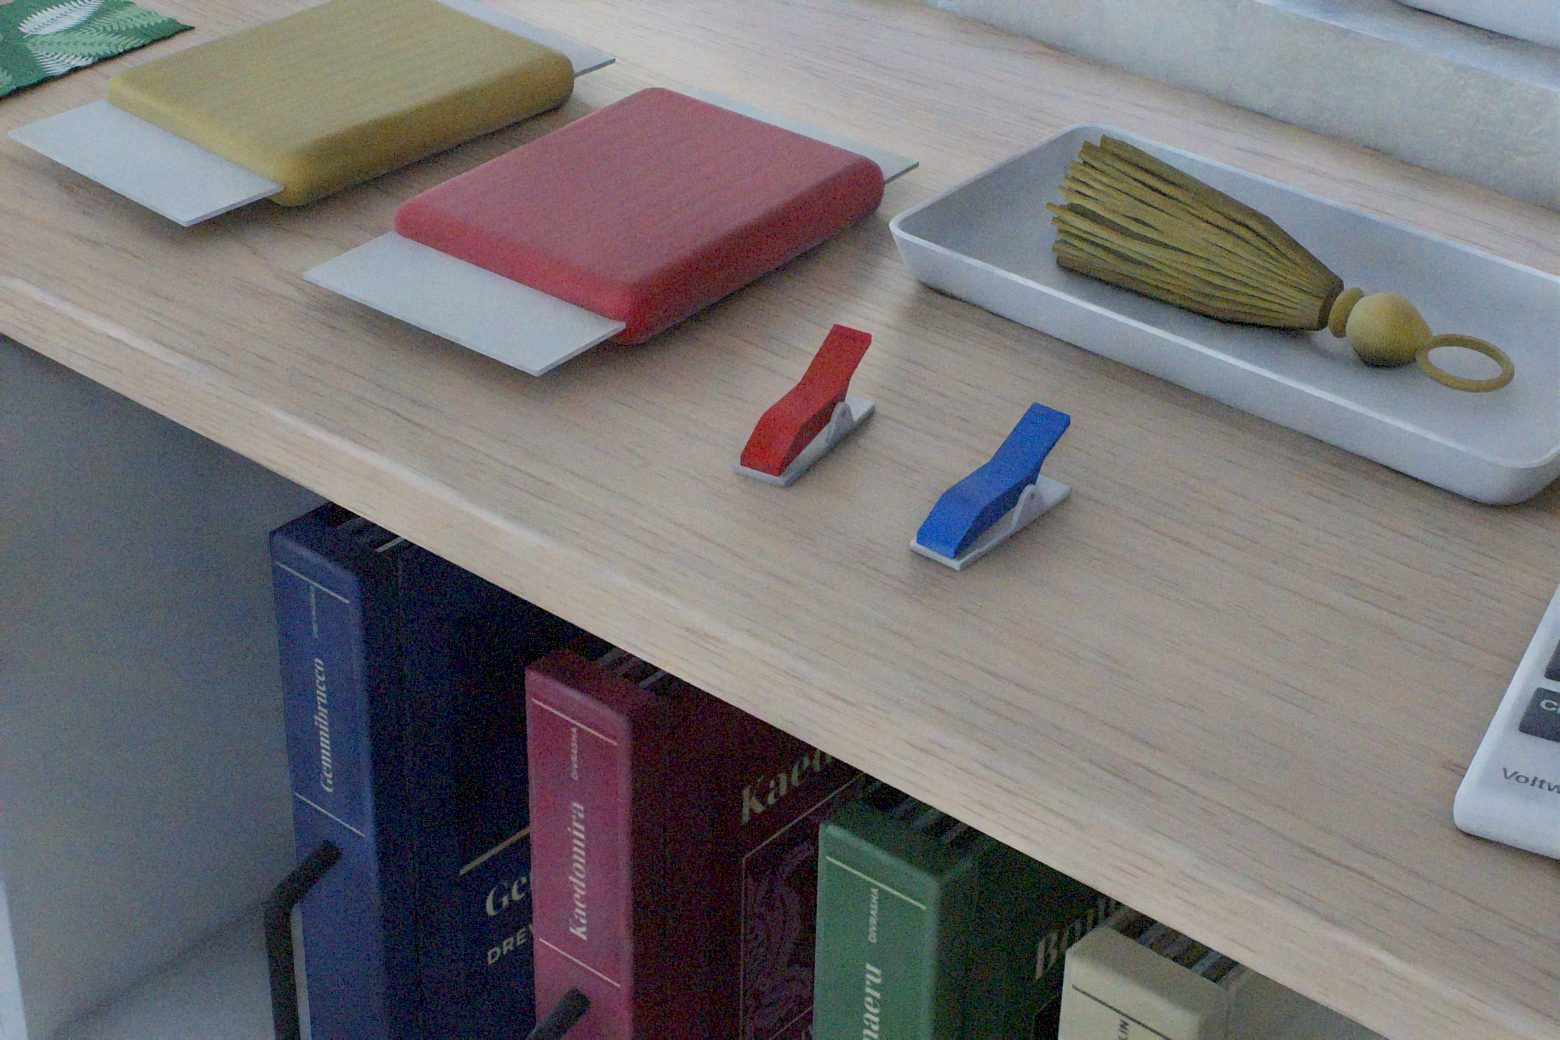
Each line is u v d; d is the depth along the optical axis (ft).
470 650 3.699
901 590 2.708
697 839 3.456
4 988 4.061
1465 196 3.454
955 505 2.751
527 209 3.205
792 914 3.691
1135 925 3.004
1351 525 2.822
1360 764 2.494
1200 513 2.835
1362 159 3.536
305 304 3.160
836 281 3.233
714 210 3.213
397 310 3.069
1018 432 2.823
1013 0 3.853
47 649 3.842
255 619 4.134
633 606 2.717
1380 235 3.233
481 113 3.493
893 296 3.206
